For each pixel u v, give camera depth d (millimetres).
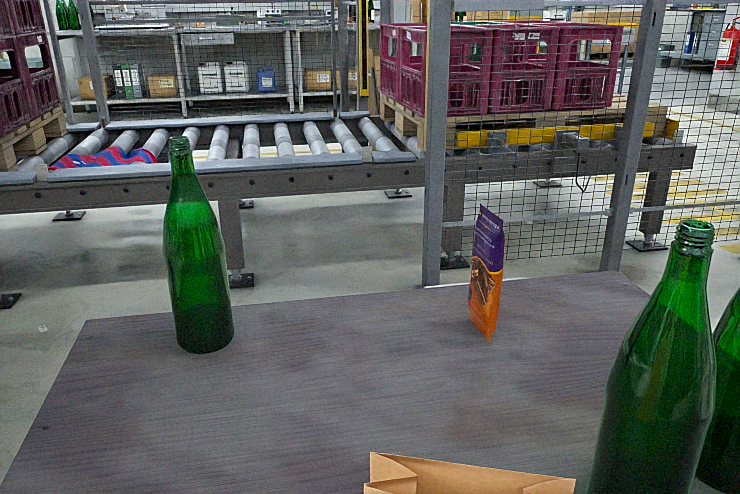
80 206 2236
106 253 2811
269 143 3312
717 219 3127
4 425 1674
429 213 2216
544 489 299
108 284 2502
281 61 6594
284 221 3185
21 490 617
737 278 2476
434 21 1949
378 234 2992
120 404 747
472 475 311
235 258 2429
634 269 2571
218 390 771
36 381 1866
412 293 1017
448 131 2530
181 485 621
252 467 643
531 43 3265
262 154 4576
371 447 669
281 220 3200
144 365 826
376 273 2567
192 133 2993
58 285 2499
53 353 2014
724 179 3799
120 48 6257
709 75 8660
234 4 6237
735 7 5731
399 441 678
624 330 896
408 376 794
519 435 685
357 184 2401
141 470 641
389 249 2811
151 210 3382
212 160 2376
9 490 617
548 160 2510
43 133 2675
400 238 2938
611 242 2416
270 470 639
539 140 2531
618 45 2536
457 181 2470
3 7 2358
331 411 729
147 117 6106
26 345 2064
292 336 892
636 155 2275
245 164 2311
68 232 3075
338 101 6878
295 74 6591
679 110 6080
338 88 6267
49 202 2214
